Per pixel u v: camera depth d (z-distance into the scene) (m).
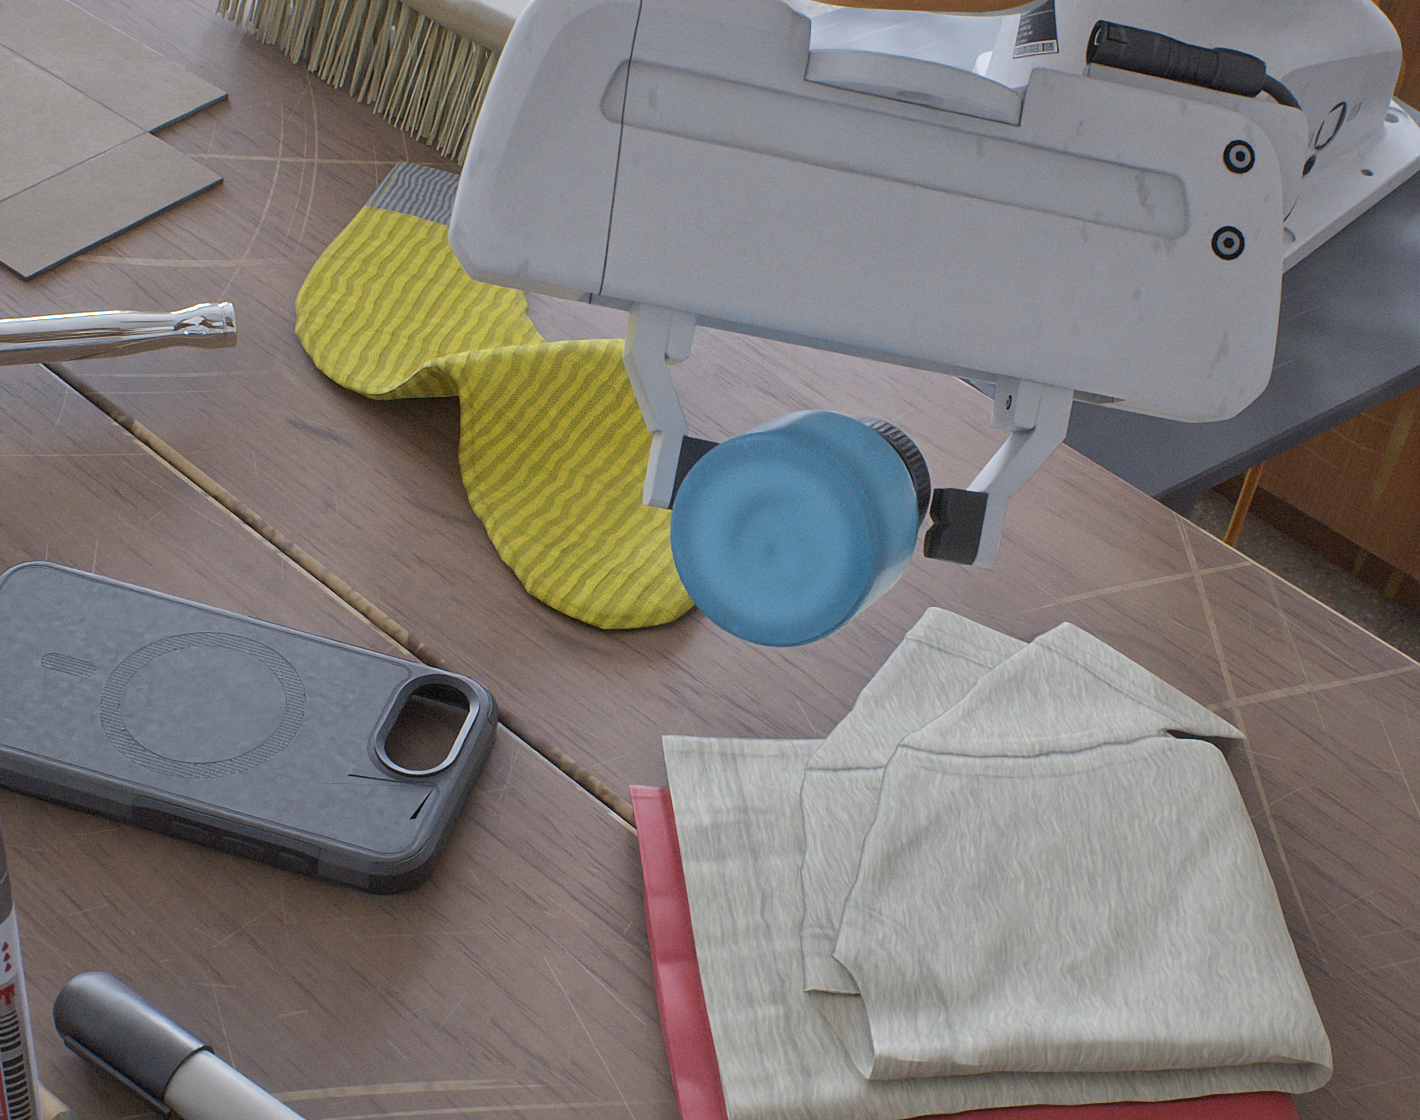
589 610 0.710
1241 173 0.570
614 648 0.707
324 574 0.717
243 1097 0.559
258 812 0.629
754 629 0.542
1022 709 0.692
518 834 0.650
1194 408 0.573
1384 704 0.726
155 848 0.632
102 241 0.823
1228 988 0.607
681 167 0.552
